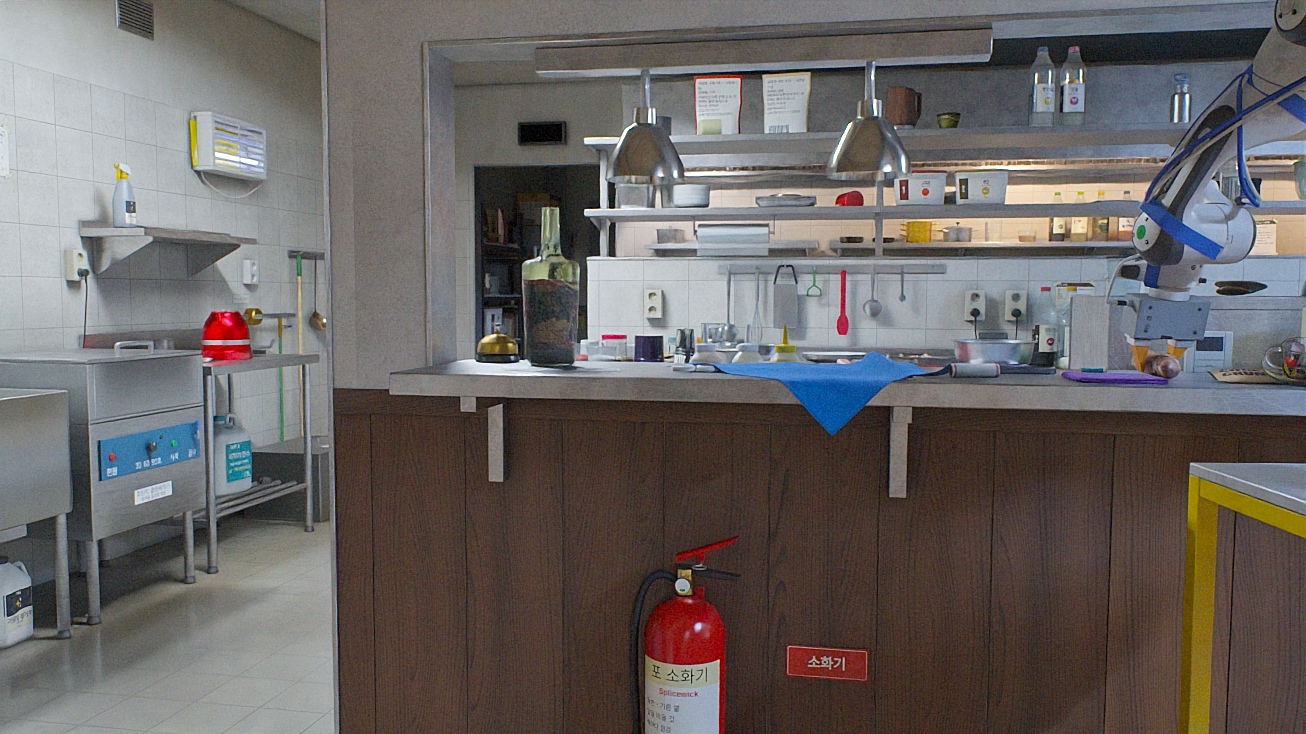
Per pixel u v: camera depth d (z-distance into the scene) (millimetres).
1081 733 1842
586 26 1923
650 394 1744
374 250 2036
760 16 1861
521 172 9718
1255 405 1564
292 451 5223
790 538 1918
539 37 1938
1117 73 5688
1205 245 1605
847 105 5978
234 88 5261
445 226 2078
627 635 1993
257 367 4444
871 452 1879
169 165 4777
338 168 2038
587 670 2013
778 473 1914
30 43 3969
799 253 6928
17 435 3181
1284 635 1766
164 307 4760
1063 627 1835
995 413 1826
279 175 5681
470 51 2014
